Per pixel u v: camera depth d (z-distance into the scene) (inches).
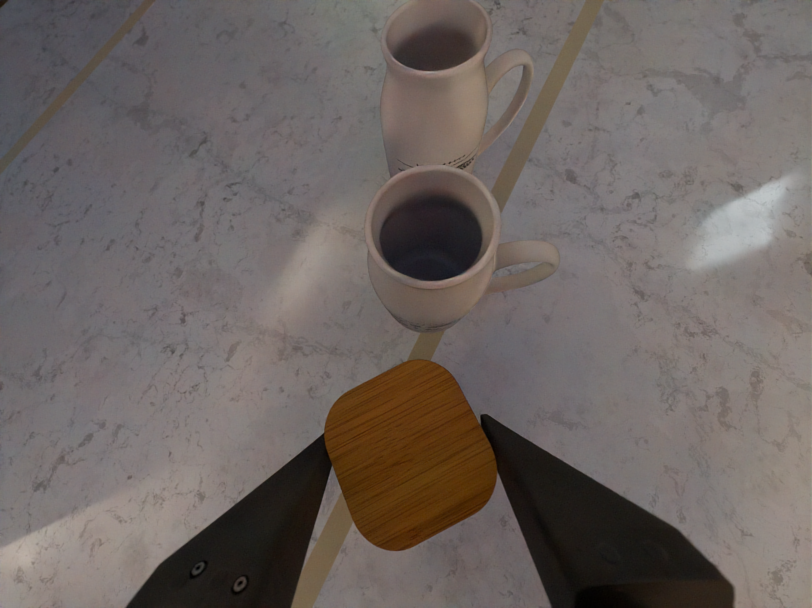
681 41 11.05
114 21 15.13
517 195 10.12
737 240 8.93
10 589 8.57
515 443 4.69
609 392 8.22
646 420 7.95
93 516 8.85
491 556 7.53
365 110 11.83
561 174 10.15
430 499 4.78
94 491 9.04
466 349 8.95
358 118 11.76
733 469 7.47
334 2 13.72
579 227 9.58
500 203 10.10
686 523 7.29
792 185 9.19
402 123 6.98
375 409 5.24
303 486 4.25
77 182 12.48
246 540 3.37
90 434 9.52
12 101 14.33
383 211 5.40
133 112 13.23
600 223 9.54
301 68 12.83
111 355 10.18
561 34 11.76
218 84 13.12
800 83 10.07
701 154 9.79
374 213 5.13
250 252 10.67
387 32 6.17
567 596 2.71
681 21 11.29
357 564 7.80
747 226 9.01
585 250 9.36
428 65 7.94
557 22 11.95
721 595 2.54
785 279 8.50
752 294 8.49
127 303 10.66
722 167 9.59
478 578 7.44
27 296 11.21
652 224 9.34
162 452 9.12
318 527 8.12
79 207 12.11
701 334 8.36
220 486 8.68
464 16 6.35
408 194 5.60
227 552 3.23
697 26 11.15
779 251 8.72
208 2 14.72
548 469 3.99
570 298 9.01
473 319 9.16
